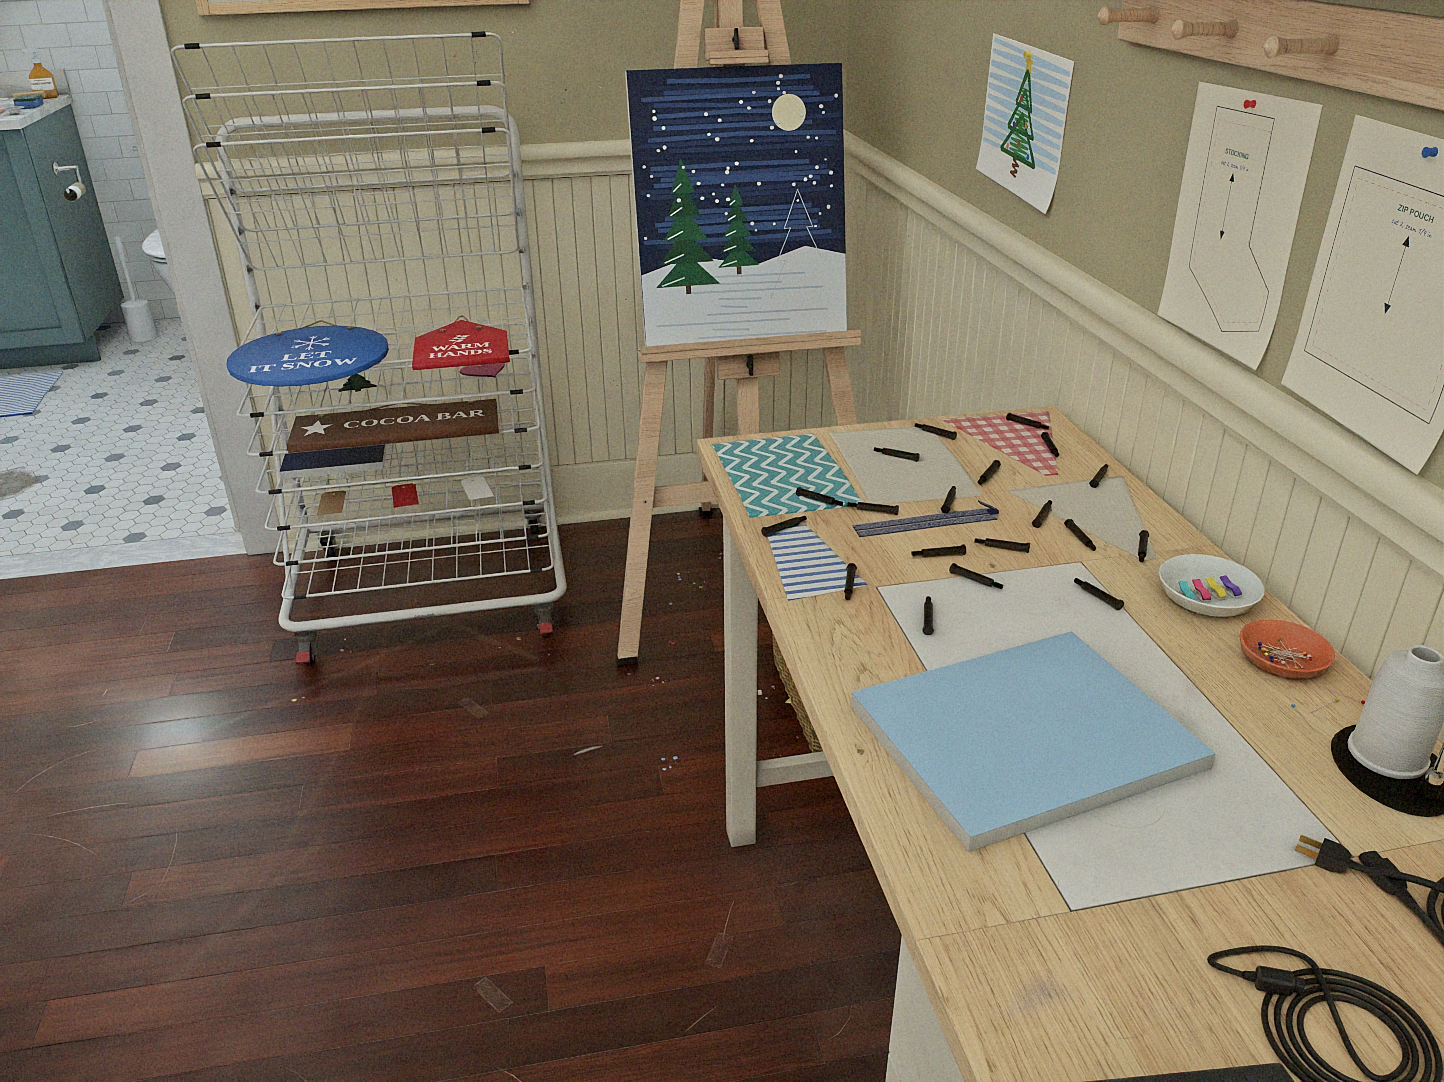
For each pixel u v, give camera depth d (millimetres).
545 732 2170
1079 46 1516
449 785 2041
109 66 3899
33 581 2667
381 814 1977
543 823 1955
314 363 2061
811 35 2444
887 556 1290
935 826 915
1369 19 988
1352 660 1129
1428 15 940
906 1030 905
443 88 2346
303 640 2332
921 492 1427
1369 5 1009
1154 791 947
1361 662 1117
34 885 1832
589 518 2900
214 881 1841
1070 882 861
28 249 3662
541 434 2577
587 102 2419
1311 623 1185
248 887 1830
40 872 1857
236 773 2071
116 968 1687
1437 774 908
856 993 1645
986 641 1142
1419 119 969
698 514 2932
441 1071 1537
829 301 2184
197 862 1878
